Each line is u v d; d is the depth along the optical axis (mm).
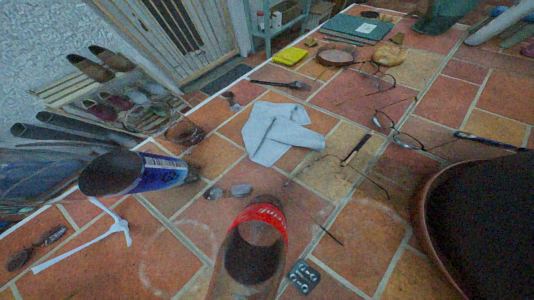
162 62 978
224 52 1276
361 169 236
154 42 879
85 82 615
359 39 395
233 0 926
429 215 193
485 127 264
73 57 615
